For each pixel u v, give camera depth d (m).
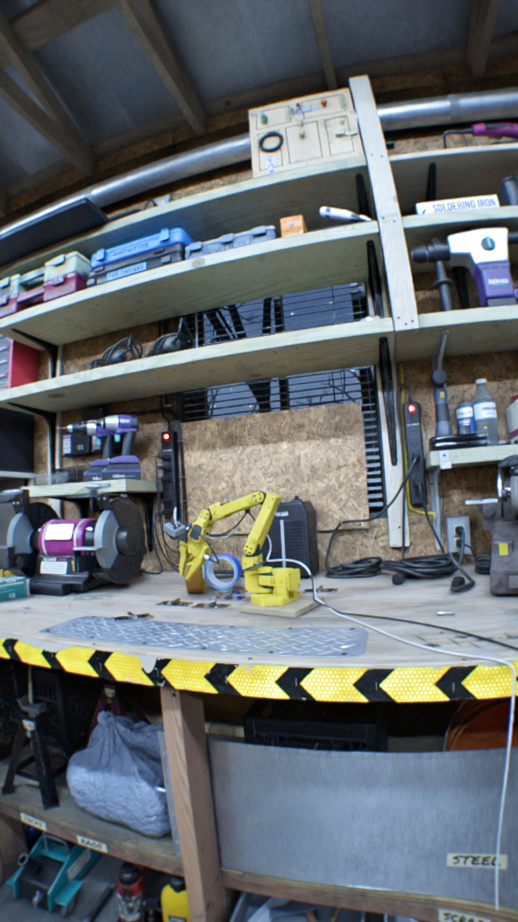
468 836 0.592
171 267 1.280
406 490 1.321
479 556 1.127
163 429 1.592
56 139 1.556
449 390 1.305
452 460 1.097
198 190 1.631
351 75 1.464
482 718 1.135
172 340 1.261
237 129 1.603
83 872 0.921
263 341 1.173
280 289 1.425
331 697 0.571
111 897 0.870
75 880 0.869
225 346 1.206
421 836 0.617
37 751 0.958
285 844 0.689
